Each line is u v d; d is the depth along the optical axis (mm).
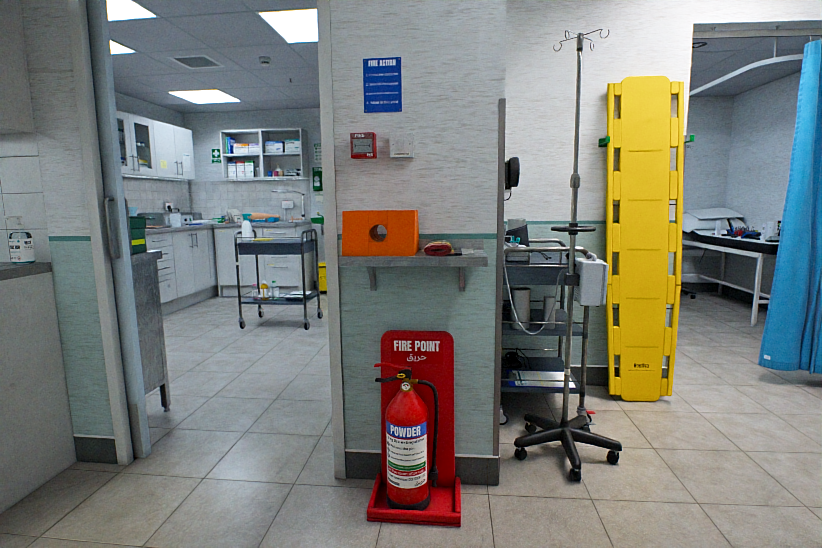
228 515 1666
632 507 1680
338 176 1713
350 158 1698
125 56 3609
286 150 5661
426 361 1735
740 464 1935
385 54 1630
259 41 3349
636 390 2563
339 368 1817
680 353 3367
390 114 1659
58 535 1557
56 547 1501
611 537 1530
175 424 2369
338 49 1644
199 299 5408
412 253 1519
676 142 2486
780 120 4457
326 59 1644
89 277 1883
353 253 1540
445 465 1791
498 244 1686
